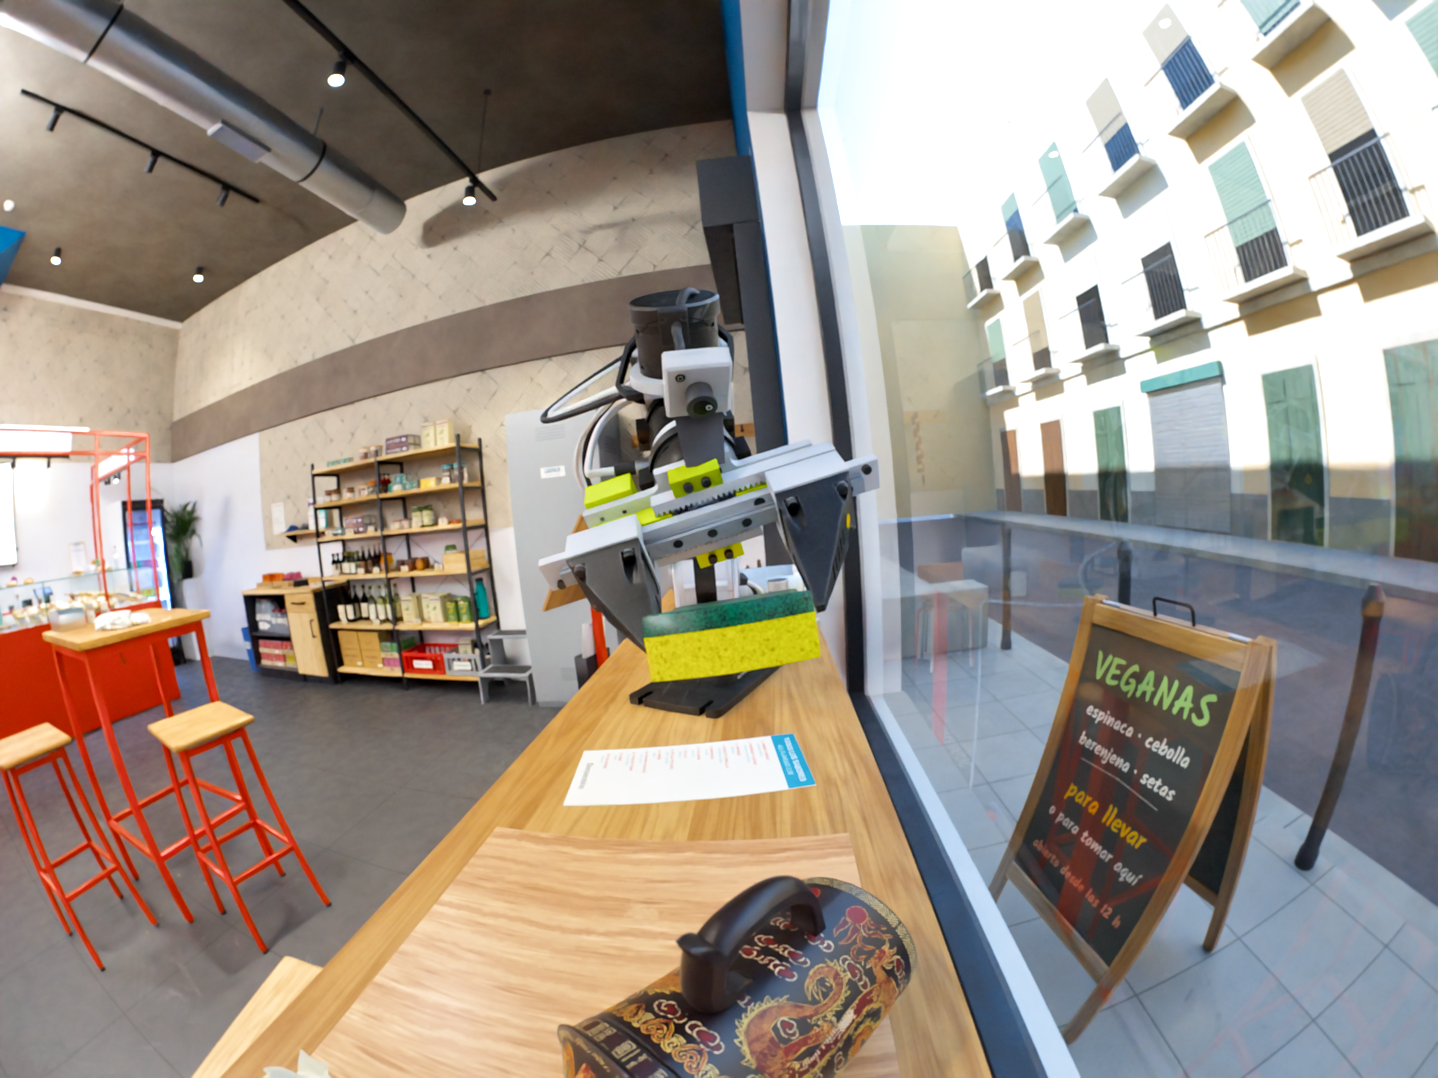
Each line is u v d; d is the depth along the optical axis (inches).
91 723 71.04
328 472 141.59
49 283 71.73
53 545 92.22
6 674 42.59
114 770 58.41
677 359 10.32
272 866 50.58
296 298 149.54
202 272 128.12
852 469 11.19
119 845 32.91
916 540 432.16
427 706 125.64
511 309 139.44
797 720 20.32
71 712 31.91
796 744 18.16
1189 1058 13.94
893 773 39.75
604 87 109.96
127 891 30.05
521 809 14.62
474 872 11.16
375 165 117.94
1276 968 15.72
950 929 21.30
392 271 144.38
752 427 135.45
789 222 57.93
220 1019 20.56
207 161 79.50
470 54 85.95
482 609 141.00
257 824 47.55
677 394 10.75
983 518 532.15
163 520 143.79
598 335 137.37
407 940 8.18
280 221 125.52
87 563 110.46
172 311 145.16
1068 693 42.29
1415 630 49.00
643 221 135.42
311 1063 3.82
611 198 135.85
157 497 153.29
